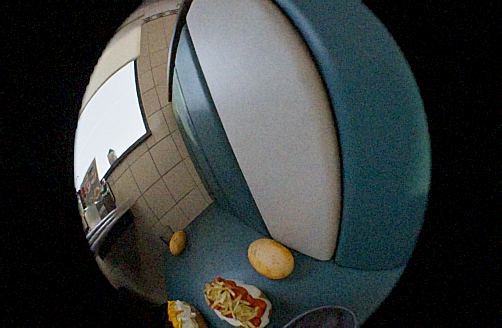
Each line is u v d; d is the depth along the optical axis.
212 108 0.174
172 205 0.491
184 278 0.204
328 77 0.053
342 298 0.055
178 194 0.520
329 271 0.115
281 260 0.143
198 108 0.206
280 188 0.133
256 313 0.071
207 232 0.378
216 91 0.139
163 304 0.234
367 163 0.051
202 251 0.297
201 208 0.600
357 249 0.072
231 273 0.201
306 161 0.092
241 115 0.126
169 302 0.080
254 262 0.163
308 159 0.090
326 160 0.080
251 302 0.089
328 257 0.121
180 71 0.205
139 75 0.313
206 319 0.089
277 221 0.174
